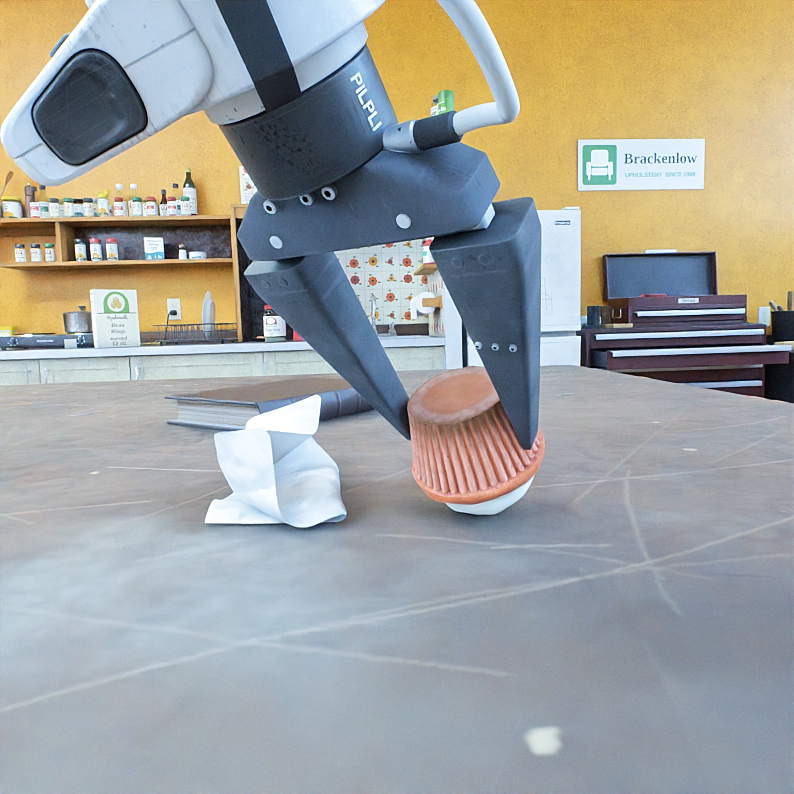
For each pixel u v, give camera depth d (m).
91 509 0.370
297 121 0.195
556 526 0.315
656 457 0.463
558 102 3.402
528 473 0.311
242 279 3.142
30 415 0.815
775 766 0.144
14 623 0.226
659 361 2.893
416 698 0.174
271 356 2.837
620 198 3.488
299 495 0.340
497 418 0.302
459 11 0.155
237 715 0.168
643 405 0.738
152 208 3.113
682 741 0.153
